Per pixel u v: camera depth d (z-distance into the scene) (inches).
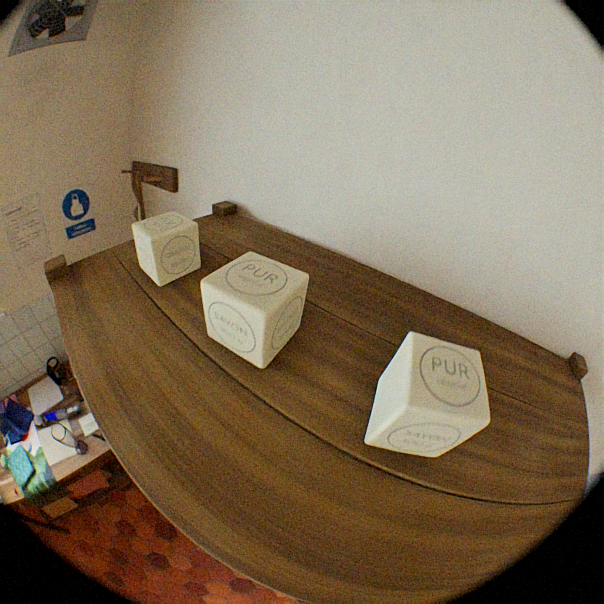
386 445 5.13
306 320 10.25
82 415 24.39
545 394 5.67
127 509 25.35
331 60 11.64
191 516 3.00
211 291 7.21
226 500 3.68
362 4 8.32
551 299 8.40
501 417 5.50
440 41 7.35
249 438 5.49
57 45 10.45
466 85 7.93
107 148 29.78
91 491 21.09
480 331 10.21
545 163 6.71
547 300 8.62
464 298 12.53
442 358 5.36
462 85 8.08
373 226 14.84
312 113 14.12
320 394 7.12
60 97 17.42
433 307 11.90
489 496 2.74
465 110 8.69
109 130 28.46
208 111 19.39
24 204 19.59
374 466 4.90
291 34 11.96
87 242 33.11
